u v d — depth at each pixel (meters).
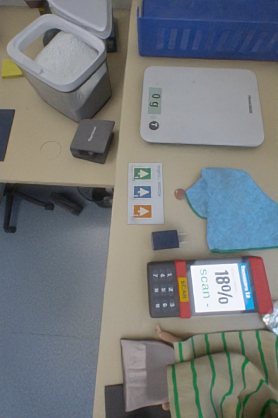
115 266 0.261
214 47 0.333
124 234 0.272
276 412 0.202
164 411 0.217
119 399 0.220
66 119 0.547
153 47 0.339
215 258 0.255
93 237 1.188
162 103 0.309
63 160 0.513
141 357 0.219
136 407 0.209
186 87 0.317
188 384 0.195
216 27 0.302
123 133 0.315
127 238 0.270
